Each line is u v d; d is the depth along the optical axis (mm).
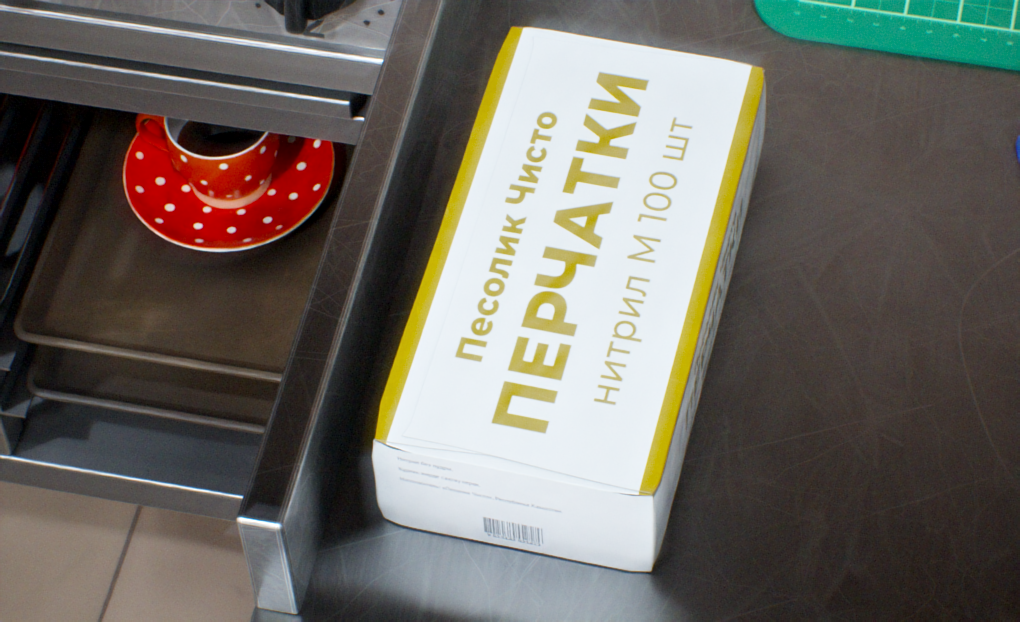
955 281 1206
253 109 1590
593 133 1184
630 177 1169
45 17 1561
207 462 1987
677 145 1178
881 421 1164
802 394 1174
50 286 1945
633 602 1117
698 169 1170
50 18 1561
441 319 1130
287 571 1092
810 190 1239
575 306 1131
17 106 1881
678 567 1126
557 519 1105
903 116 1262
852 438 1160
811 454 1156
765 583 1120
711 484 1149
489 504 1109
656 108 1191
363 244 1144
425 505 1123
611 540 1108
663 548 1132
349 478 1159
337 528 1144
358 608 1121
